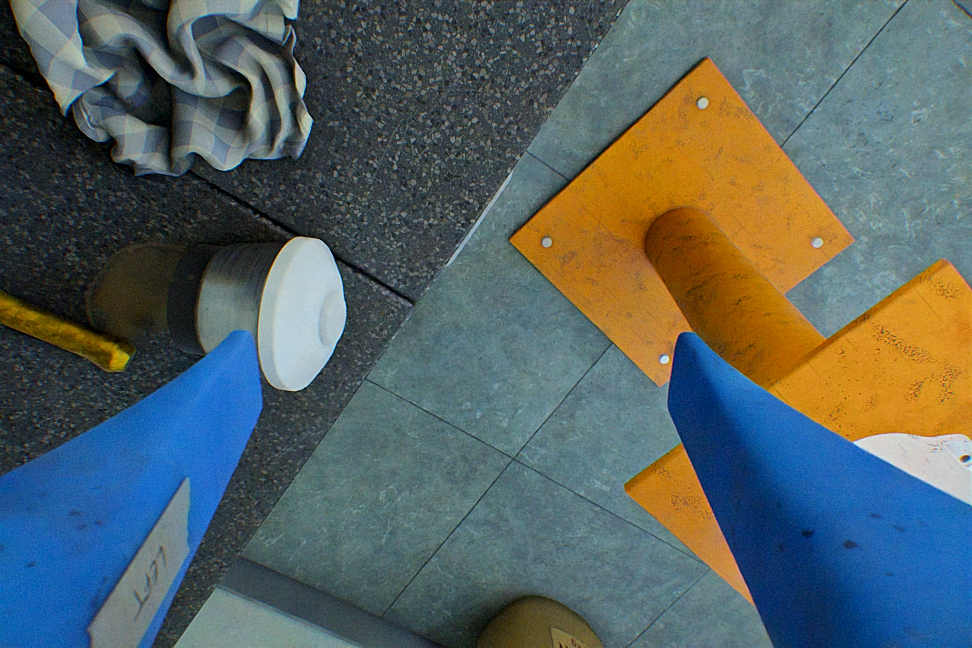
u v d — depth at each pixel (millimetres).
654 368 1513
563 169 1335
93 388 575
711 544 759
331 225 522
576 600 1812
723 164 1328
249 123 465
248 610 1630
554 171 1337
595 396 1554
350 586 1771
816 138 1325
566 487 1659
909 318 649
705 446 119
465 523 1697
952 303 643
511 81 482
